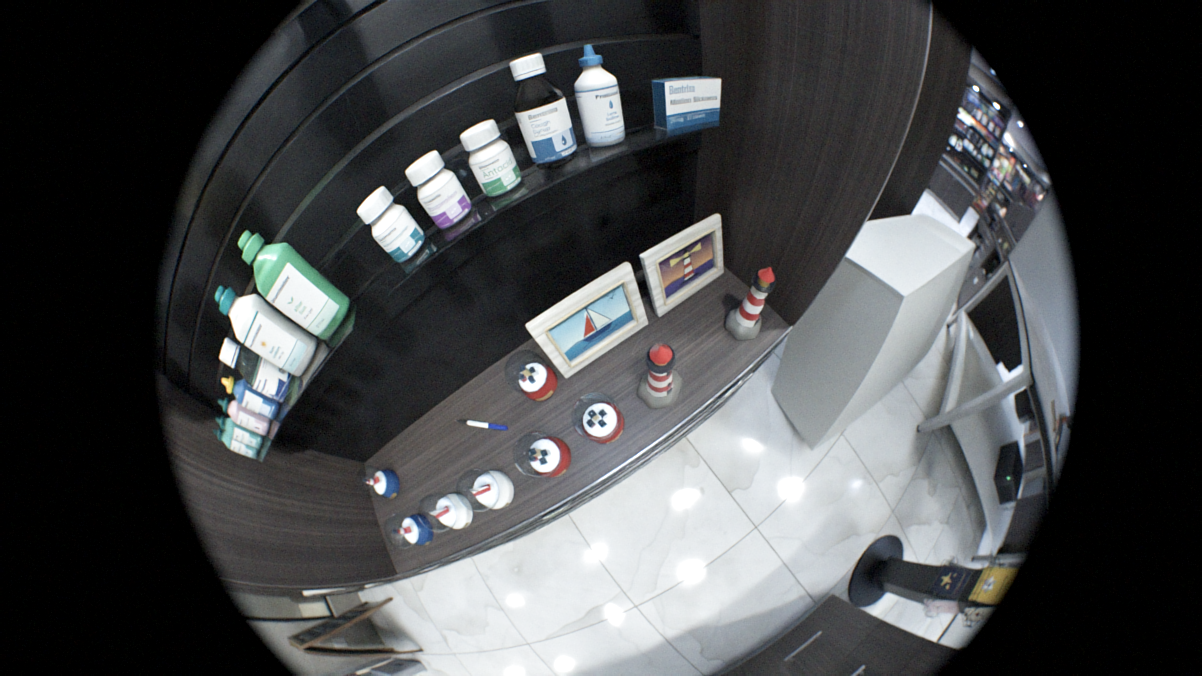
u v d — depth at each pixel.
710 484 0.962
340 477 0.361
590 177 0.353
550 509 0.394
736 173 0.383
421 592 0.765
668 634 0.648
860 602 0.452
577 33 0.164
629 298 0.470
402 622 0.619
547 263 0.446
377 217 0.158
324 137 0.095
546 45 0.165
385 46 0.068
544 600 0.783
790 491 0.874
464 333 0.441
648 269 0.454
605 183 0.384
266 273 0.087
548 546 0.915
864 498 0.748
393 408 0.439
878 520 0.664
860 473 0.813
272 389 0.134
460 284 0.367
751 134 0.299
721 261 0.547
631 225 0.489
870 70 0.080
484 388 0.529
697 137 0.382
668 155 0.389
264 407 0.130
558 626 0.709
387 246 0.181
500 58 0.155
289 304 0.124
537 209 0.347
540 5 0.115
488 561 0.885
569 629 0.699
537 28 0.141
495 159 0.189
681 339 0.518
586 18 0.149
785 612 0.587
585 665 0.581
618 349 0.527
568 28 0.154
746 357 0.480
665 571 0.811
